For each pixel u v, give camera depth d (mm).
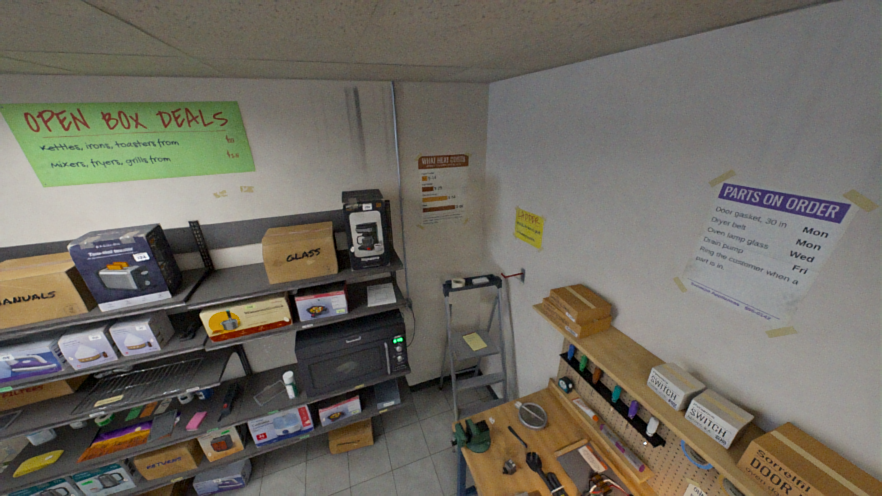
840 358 790
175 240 1831
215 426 1933
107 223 1697
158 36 864
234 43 959
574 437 1695
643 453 1387
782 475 770
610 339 1375
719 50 924
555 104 1594
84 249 1382
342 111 1900
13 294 1355
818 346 824
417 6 687
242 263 2028
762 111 855
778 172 844
